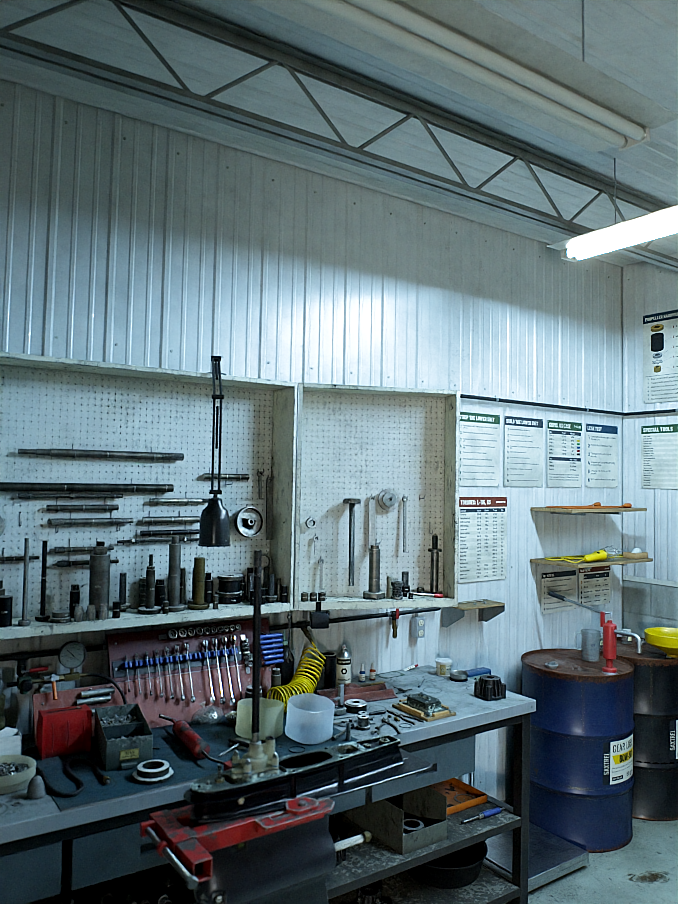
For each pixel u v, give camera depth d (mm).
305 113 2853
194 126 2974
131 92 2154
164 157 2975
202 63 2513
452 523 3207
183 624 2964
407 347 3693
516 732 3109
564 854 3372
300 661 3095
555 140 3036
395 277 3664
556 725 3631
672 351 4458
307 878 2020
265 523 3150
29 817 1945
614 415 4687
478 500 3941
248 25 2294
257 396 3146
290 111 2840
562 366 4399
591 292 4585
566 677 3618
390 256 3650
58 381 2670
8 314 2613
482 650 3940
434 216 3831
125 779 2204
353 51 2427
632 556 4250
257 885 1922
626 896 3160
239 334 3150
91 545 2721
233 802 1905
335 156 2569
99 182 2818
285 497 3062
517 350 4171
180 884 2510
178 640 2858
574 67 1859
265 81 2619
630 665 3855
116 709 2550
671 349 4464
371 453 3254
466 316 3944
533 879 3169
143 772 2187
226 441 3055
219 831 1835
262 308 3212
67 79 2624
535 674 3742
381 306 3606
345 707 2888
